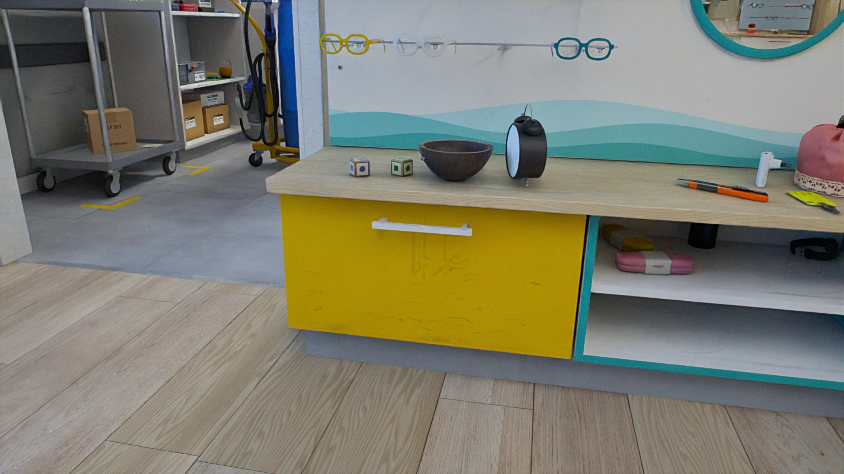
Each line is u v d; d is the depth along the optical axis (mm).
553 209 1091
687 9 1279
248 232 2279
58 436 1138
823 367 1187
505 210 1163
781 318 1390
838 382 1139
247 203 2650
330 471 1061
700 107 1338
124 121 2916
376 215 1222
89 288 1779
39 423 1173
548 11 1337
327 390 1298
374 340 1383
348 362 1408
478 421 1202
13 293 1738
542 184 1193
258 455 1098
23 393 1268
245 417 1204
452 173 1165
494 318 1244
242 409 1229
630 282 1189
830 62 1257
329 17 1438
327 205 1236
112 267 1933
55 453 1092
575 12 1326
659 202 1079
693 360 1209
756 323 1365
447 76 1428
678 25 1293
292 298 1327
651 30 1307
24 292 1745
